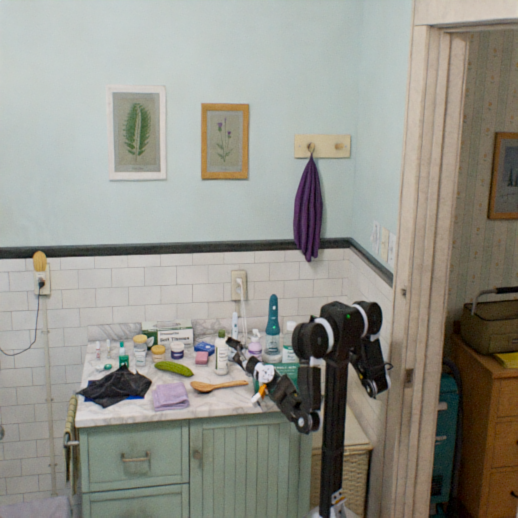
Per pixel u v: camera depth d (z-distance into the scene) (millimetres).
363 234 2917
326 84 2900
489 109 3083
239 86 2825
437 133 2282
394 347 2541
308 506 2597
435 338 2474
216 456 2472
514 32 3024
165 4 2692
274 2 2778
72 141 2736
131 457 2403
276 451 2520
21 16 2594
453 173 2340
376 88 2723
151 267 2909
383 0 2627
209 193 2901
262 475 2530
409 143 2362
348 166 3004
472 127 3085
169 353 2812
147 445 2406
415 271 2395
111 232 2851
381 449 2718
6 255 2763
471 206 3174
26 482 3011
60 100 2692
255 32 2789
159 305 2954
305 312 3107
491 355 3046
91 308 2895
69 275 2843
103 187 2803
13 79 2638
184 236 2921
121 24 2675
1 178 2712
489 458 2996
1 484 2989
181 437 2434
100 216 2827
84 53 2671
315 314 3119
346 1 2838
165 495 2465
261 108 2865
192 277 2957
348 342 2189
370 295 2812
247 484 2526
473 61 3015
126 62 2711
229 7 2746
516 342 3045
